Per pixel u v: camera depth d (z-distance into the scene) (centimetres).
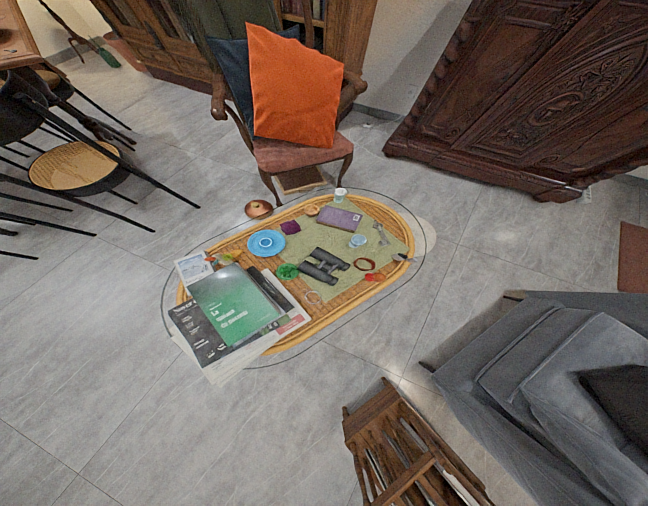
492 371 62.2
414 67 117.1
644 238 114.7
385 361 88.4
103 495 70.6
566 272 106.2
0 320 93.6
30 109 51.7
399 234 61.3
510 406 52.8
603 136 85.9
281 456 75.3
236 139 145.0
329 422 79.5
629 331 57.2
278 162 80.0
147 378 84.9
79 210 118.8
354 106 155.7
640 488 31.9
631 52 60.7
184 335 44.3
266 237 57.2
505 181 117.0
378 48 115.3
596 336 56.8
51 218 116.4
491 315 96.9
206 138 145.1
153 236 112.3
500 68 78.4
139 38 140.2
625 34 57.9
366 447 62.9
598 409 48.7
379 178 131.4
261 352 45.5
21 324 93.0
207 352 43.0
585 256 110.1
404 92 132.3
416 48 108.7
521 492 72.0
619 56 62.1
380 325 94.5
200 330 44.8
